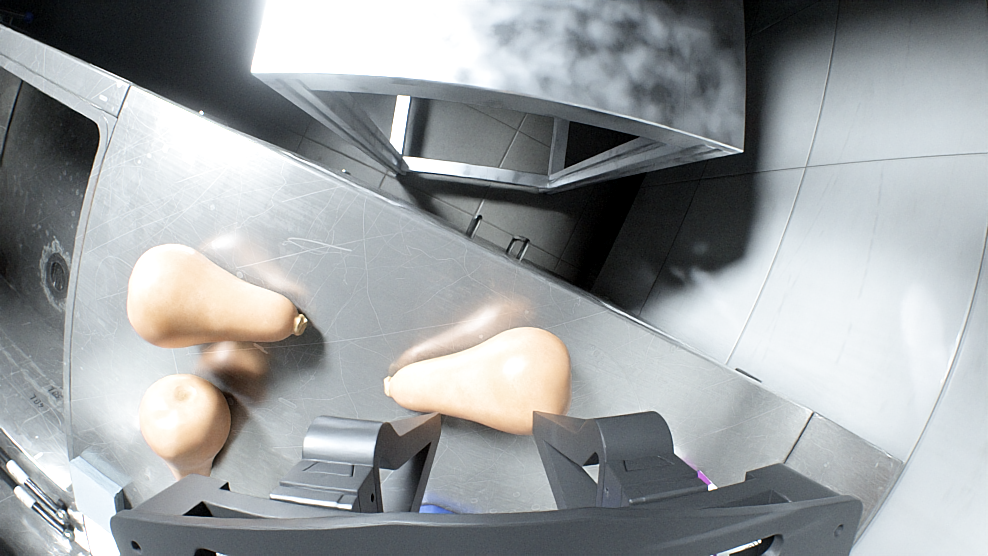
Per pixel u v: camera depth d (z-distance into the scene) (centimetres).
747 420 29.2
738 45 30.4
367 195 22.7
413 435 11.2
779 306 43.4
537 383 18.9
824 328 35.0
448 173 94.7
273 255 22.3
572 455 10.3
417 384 21.4
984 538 9.1
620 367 26.4
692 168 80.7
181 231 21.1
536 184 97.8
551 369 19.3
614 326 25.9
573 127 110.5
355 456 7.9
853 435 25.0
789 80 55.0
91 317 20.6
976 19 17.3
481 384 19.7
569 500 10.7
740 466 30.1
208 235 21.5
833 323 34.0
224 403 21.2
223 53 92.5
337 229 22.7
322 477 7.0
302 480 6.7
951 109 22.5
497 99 31.3
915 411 20.5
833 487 24.3
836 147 40.9
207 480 6.0
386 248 23.2
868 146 35.1
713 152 35.0
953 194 22.0
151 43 86.6
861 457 23.1
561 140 97.0
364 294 23.5
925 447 18.1
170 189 20.6
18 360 27.8
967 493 12.4
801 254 42.7
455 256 23.9
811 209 43.2
